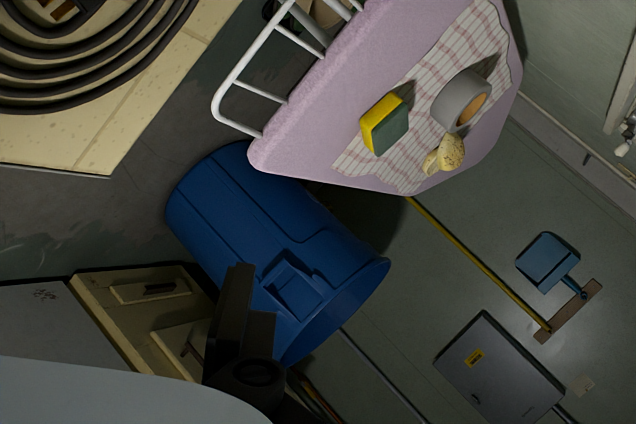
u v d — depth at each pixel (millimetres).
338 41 687
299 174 833
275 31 2168
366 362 3247
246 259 2290
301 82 705
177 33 447
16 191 1809
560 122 1934
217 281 2427
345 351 3363
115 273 2500
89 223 2200
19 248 2014
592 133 1670
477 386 2987
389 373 3269
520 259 3021
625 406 2858
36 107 396
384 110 837
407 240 3260
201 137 2322
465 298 3140
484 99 1049
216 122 2321
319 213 2409
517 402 2918
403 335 3249
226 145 2481
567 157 2867
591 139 1768
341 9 1268
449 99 998
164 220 2583
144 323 2366
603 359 2899
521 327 3037
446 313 3172
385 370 3278
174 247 2837
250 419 86
